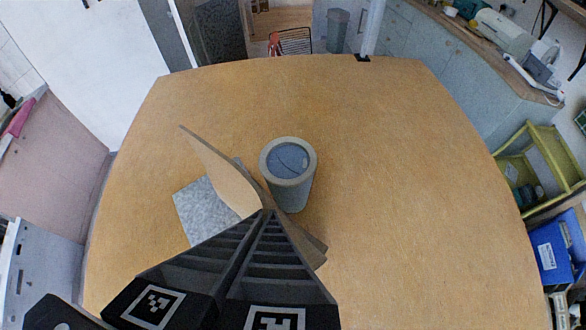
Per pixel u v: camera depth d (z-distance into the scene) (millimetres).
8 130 378
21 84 497
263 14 3046
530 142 768
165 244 370
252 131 537
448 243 370
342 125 550
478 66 684
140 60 756
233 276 76
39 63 489
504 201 416
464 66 773
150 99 640
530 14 524
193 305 51
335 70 704
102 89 818
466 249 358
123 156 496
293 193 297
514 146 829
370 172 470
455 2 894
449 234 381
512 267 316
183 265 78
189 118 571
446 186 447
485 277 316
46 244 509
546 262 442
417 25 1055
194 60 875
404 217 408
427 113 592
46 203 644
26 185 508
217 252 87
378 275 346
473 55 695
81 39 532
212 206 418
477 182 452
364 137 528
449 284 321
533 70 443
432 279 332
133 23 588
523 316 240
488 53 593
